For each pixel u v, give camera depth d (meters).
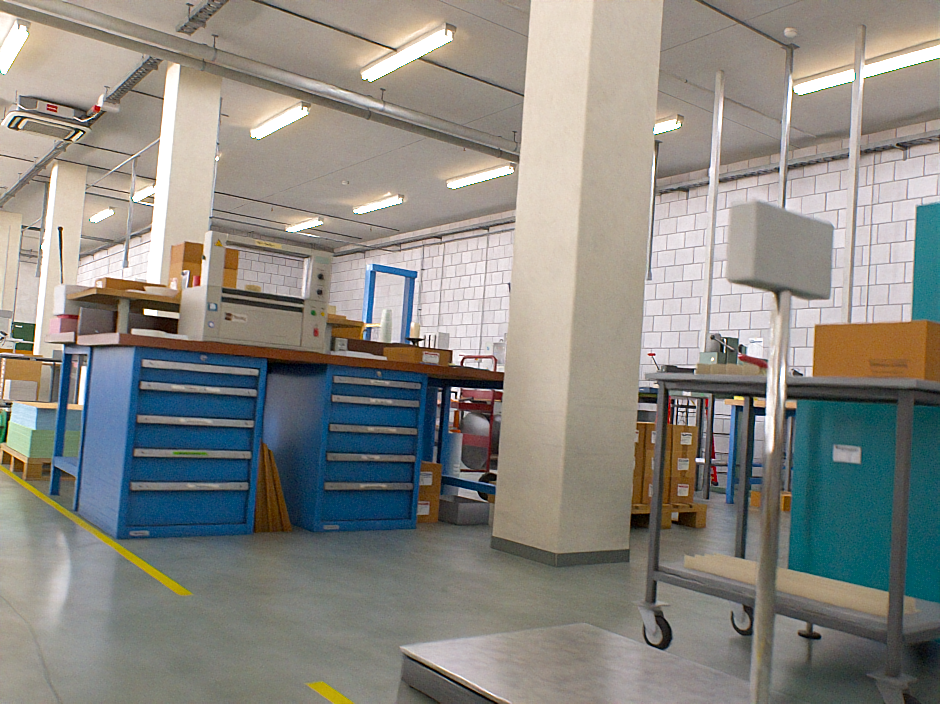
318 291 4.237
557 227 3.826
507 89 9.176
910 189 9.309
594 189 3.771
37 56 9.259
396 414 4.366
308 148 12.026
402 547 3.840
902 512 1.930
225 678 1.967
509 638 2.149
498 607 2.845
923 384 1.922
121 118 11.270
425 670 1.936
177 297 4.632
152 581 2.850
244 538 3.772
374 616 2.613
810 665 2.430
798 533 2.761
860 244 9.713
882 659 2.551
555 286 3.801
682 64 8.214
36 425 5.240
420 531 4.336
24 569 2.886
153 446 3.644
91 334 4.134
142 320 4.276
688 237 11.717
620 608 2.962
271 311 4.106
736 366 2.412
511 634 2.188
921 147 9.254
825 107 9.046
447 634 2.473
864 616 2.016
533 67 4.070
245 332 4.028
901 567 1.924
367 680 2.025
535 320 3.889
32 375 11.105
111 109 10.368
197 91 8.849
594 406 3.773
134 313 4.253
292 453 4.322
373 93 9.632
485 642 2.098
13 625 2.251
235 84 9.671
